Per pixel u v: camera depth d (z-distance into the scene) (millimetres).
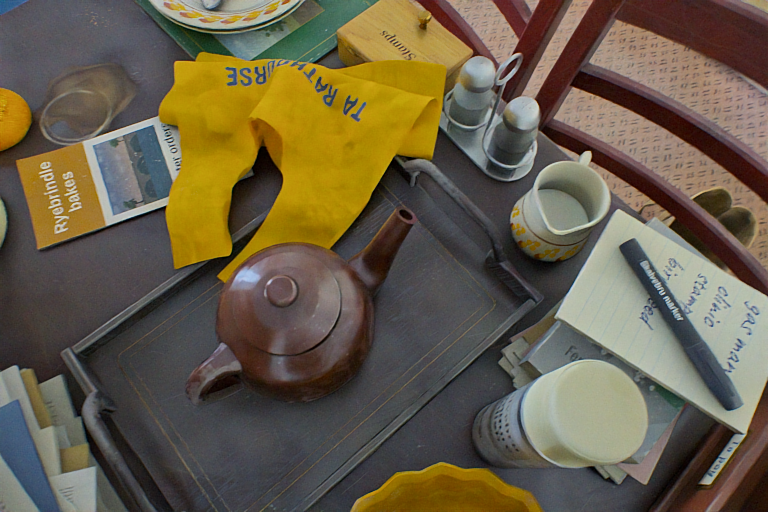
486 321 478
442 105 564
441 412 455
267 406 448
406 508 396
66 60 587
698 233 639
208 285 487
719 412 375
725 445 420
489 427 384
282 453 435
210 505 420
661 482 437
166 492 423
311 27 603
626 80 600
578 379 266
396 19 562
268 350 359
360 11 613
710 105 1499
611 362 426
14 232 510
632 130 1464
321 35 599
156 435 438
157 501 426
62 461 388
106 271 497
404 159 512
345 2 617
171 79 579
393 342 470
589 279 403
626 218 421
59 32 601
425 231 510
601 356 427
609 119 1476
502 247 466
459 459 441
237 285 386
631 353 386
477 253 502
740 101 1506
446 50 547
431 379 458
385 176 531
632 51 1567
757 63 512
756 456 387
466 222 521
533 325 475
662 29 544
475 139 549
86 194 521
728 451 408
